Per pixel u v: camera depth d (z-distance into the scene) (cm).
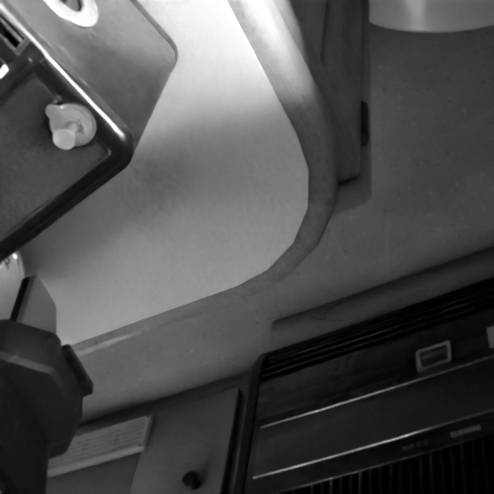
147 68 34.3
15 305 38.2
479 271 132.6
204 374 156.6
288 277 143.3
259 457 119.6
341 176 44.5
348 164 44.1
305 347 135.8
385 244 138.0
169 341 153.3
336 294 144.2
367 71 56.6
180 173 41.2
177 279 44.6
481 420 105.9
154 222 42.9
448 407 110.2
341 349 139.5
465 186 131.0
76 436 163.8
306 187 41.0
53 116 29.8
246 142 40.0
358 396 120.2
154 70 34.7
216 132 39.9
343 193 44.5
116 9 34.8
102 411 164.4
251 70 38.1
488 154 127.7
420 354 120.8
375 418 115.0
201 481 134.6
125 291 45.3
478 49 119.2
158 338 153.1
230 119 39.5
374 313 136.9
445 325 123.3
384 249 138.5
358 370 124.6
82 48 31.0
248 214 42.1
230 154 40.4
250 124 39.5
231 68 38.1
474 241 136.0
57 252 44.4
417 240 137.0
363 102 50.8
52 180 31.4
